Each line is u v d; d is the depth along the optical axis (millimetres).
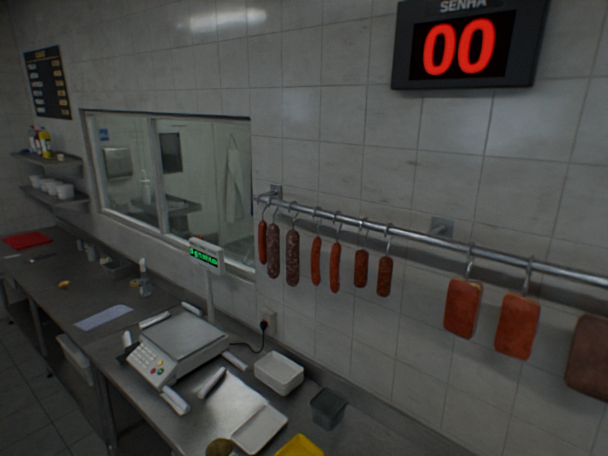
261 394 1631
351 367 1555
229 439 1411
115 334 2039
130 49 2129
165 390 1607
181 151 4860
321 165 1413
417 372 1342
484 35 922
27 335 3161
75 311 2259
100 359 1840
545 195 957
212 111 1771
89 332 2054
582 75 857
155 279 2582
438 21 984
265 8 1417
